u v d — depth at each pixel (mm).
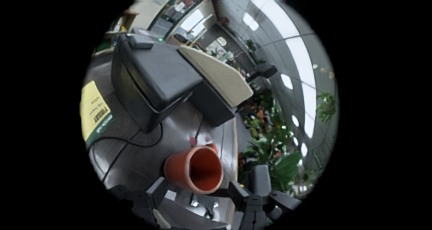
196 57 262
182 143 217
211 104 331
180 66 147
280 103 4347
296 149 3664
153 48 106
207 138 304
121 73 80
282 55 1462
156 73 89
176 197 108
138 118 119
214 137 341
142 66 74
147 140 147
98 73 67
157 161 138
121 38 51
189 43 2570
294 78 1546
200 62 270
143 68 75
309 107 1285
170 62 127
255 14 960
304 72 963
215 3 1419
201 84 295
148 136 154
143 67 75
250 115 4249
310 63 624
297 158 702
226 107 326
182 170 87
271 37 1301
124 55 63
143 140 139
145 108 98
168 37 2044
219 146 333
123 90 98
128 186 55
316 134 1072
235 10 1338
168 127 210
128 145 105
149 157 129
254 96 4916
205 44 3846
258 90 4669
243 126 4076
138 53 73
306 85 1104
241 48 3614
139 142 129
